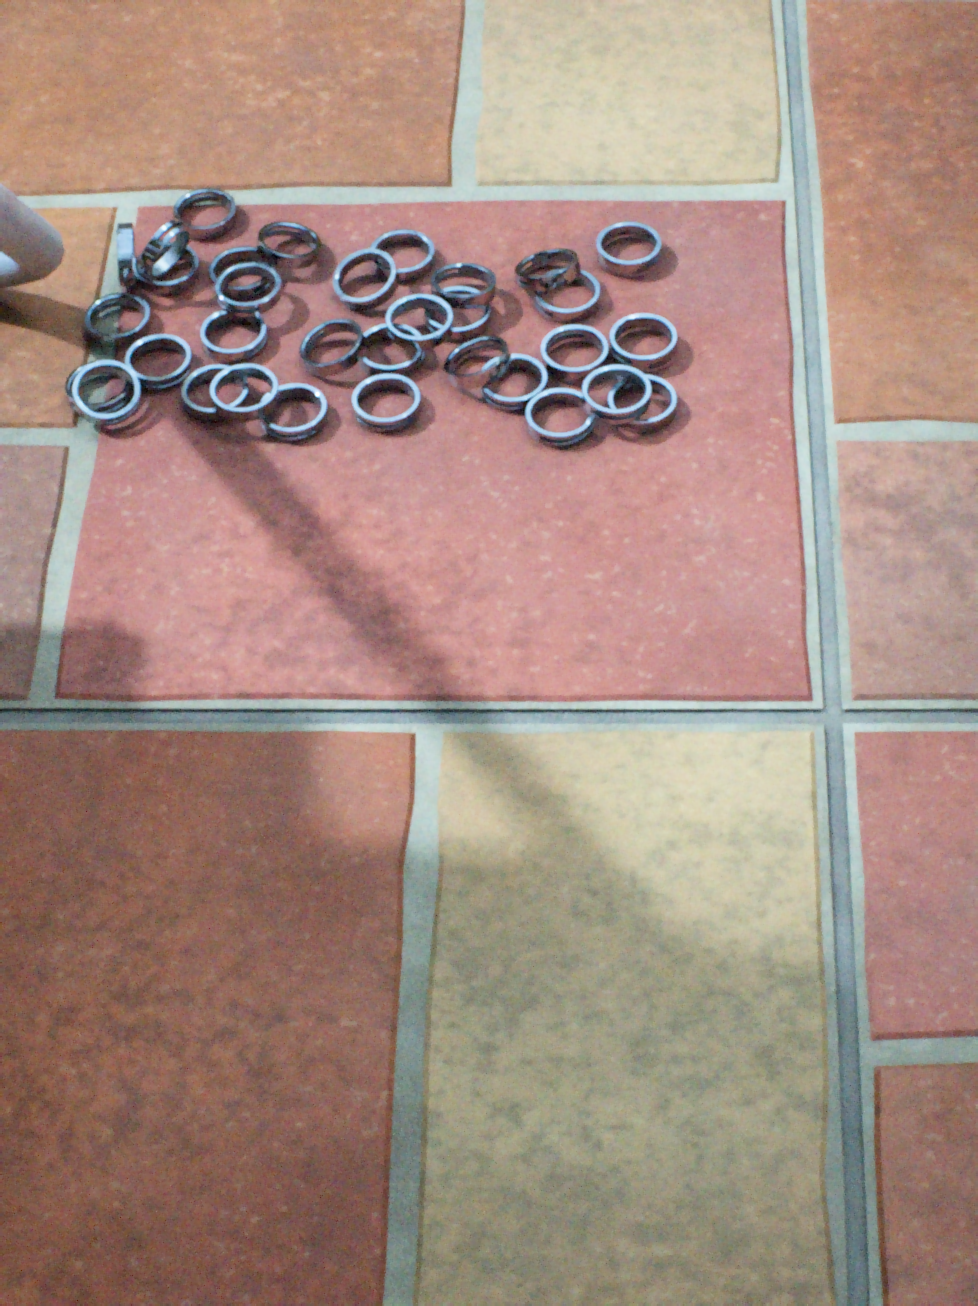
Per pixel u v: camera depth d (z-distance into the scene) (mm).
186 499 896
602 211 976
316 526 887
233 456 907
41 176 1000
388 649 854
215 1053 765
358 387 918
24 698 848
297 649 855
